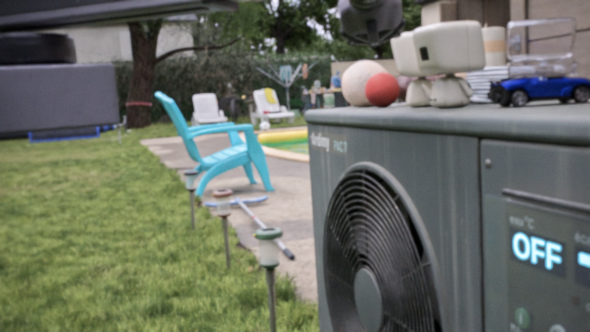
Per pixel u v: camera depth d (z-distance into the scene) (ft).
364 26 2.883
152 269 9.144
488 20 5.898
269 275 6.035
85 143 41.773
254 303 7.251
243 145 17.143
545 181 2.086
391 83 3.784
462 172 2.569
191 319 6.962
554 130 1.991
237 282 8.256
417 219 2.954
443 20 5.826
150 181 19.356
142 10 2.711
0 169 26.479
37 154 35.164
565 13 4.761
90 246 11.015
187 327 6.696
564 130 1.948
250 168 17.677
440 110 2.923
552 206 2.065
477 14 5.881
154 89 71.746
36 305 7.894
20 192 18.878
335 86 68.544
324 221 4.313
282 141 34.982
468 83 3.126
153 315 7.335
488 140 2.386
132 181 19.801
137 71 62.315
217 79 73.977
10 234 12.426
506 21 5.911
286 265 9.039
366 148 3.490
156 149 33.657
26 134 38.150
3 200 16.971
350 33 2.949
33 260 10.175
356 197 4.069
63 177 21.443
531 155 2.141
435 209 2.815
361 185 3.958
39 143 46.645
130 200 15.494
